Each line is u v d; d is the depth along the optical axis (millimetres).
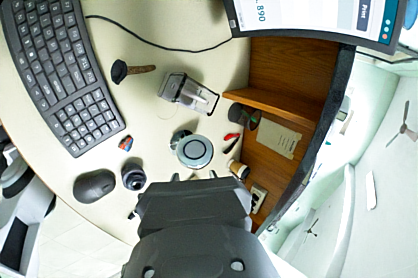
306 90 331
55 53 82
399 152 1199
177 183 124
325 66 259
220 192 113
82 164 190
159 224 72
